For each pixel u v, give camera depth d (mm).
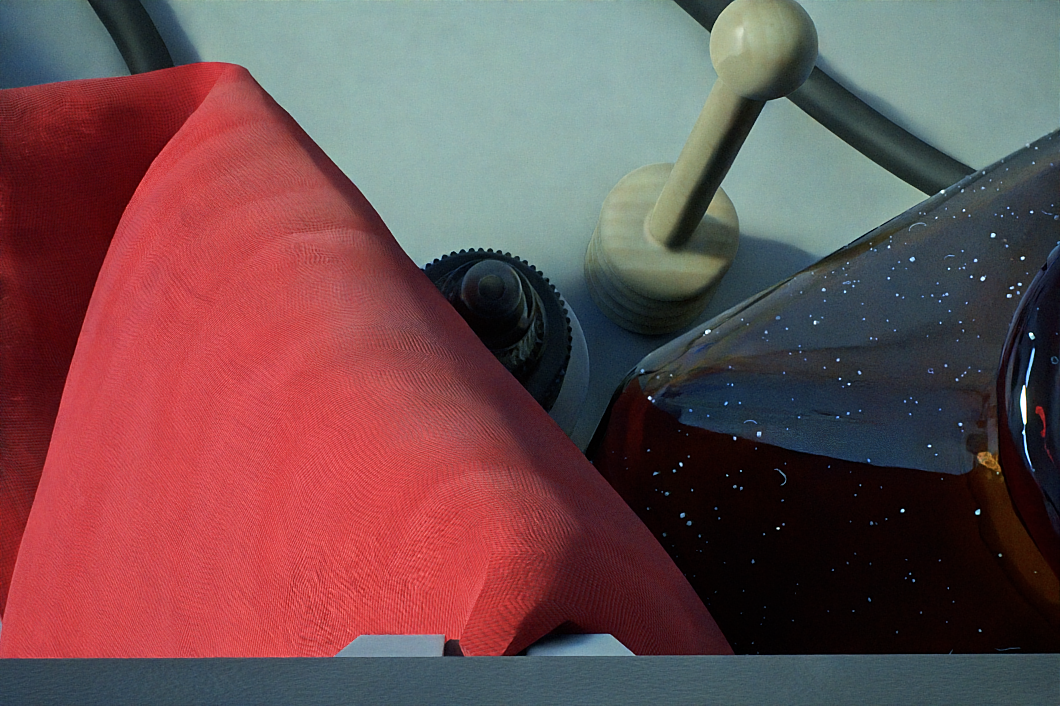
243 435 229
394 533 193
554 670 104
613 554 192
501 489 194
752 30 290
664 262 371
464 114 401
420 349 238
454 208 398
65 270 339
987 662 105
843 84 407
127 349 273
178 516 239
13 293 332
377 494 200
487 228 398
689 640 200
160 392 256
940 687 102
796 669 104
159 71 351
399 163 399
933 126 406
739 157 403
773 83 292
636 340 396
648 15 407
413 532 191
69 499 273
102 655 251
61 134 342
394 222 397
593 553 188
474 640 168
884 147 392
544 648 172
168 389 254
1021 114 408
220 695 101
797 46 291
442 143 400
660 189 374
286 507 214
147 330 269
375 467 204
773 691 102
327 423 218
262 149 301
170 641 234
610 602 184
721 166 332
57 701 100
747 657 106
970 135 406
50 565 272
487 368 244
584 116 403
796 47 291
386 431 210
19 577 282
